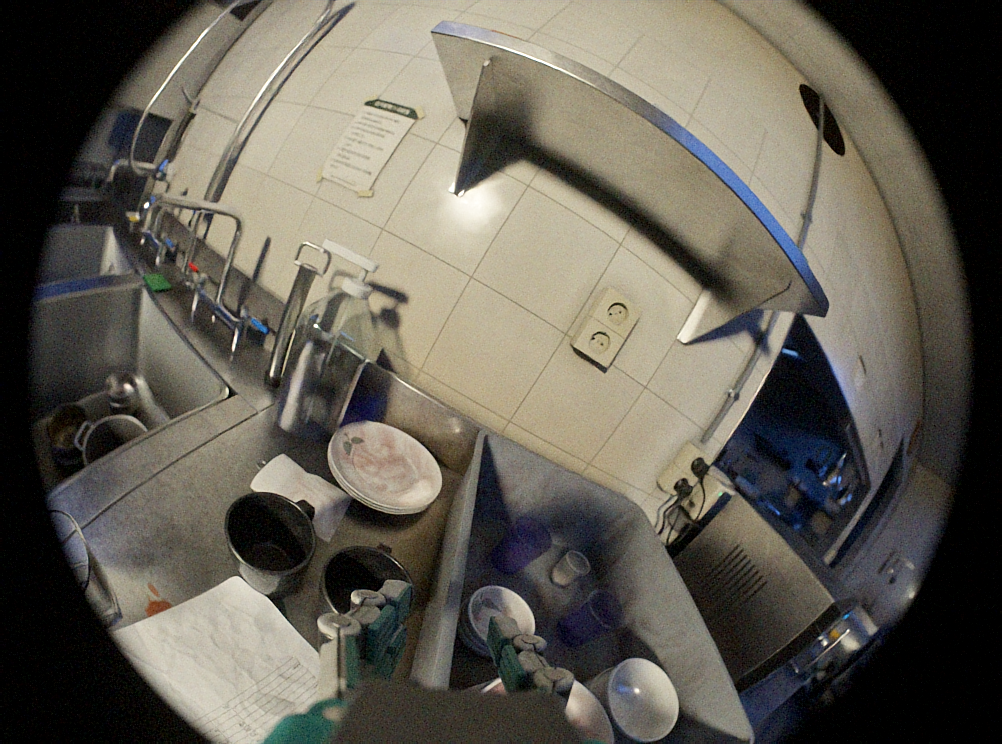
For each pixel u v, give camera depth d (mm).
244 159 439
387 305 524
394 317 529
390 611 82
